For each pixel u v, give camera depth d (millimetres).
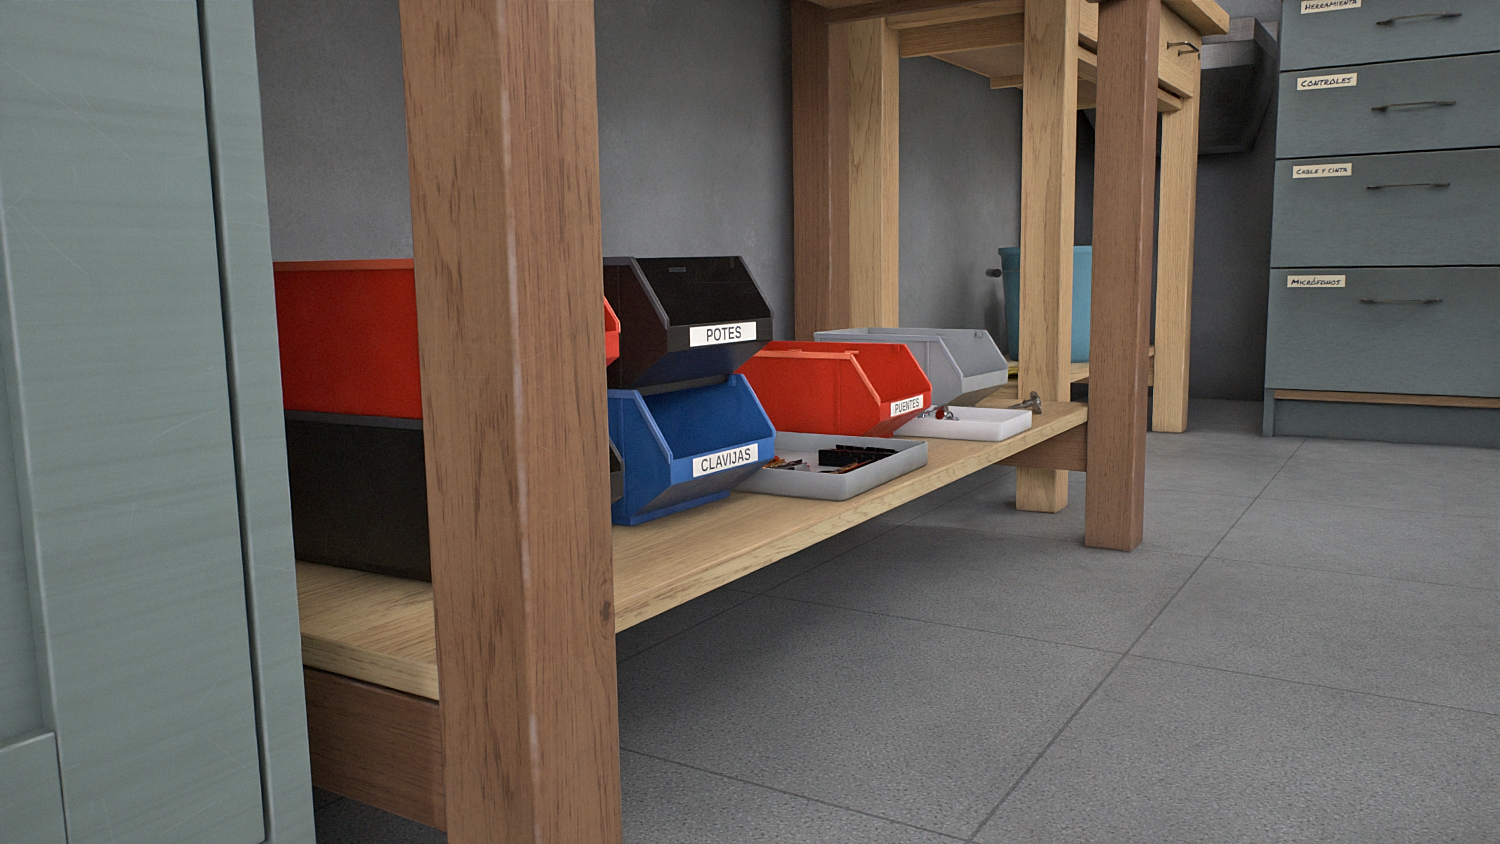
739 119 1522
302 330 702
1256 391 2856
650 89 1354
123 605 379
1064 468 1464
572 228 494
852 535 1533
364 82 1005
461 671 512
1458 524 1537
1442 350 2103
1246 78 2478
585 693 521
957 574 1335
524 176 467
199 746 406
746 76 1530
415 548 677
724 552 741
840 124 1592
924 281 2079
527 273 472
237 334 408
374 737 570
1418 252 2104
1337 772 809
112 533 375
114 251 369
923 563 1386
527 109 466
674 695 975
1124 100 1356
